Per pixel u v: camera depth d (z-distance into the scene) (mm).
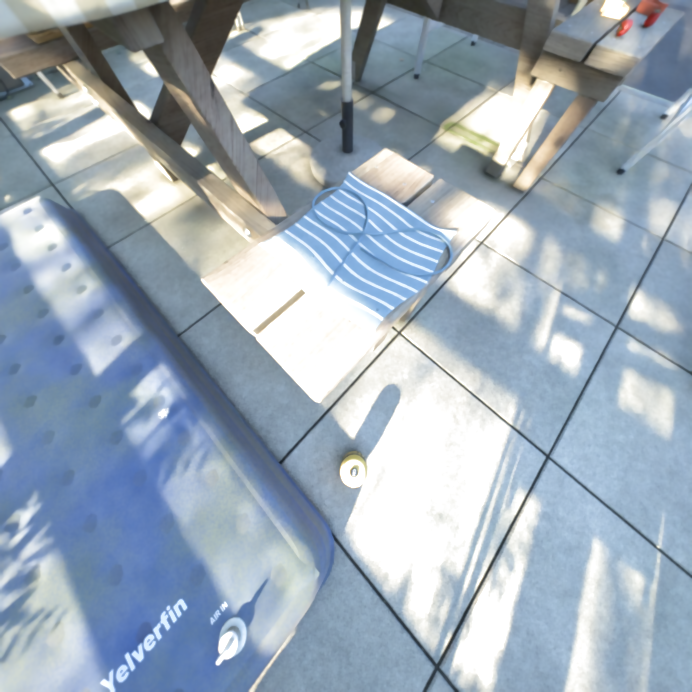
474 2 914
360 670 490
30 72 638
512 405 697
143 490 525
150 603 453
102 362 637
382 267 345
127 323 686
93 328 676
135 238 939
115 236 943
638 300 840
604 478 627
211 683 414
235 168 384
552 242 943
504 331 790
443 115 1290
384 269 344
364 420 680
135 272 876
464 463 638
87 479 532
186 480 532
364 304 322
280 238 366
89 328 676
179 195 1036
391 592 537
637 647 505
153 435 568
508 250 926
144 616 448
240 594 459
